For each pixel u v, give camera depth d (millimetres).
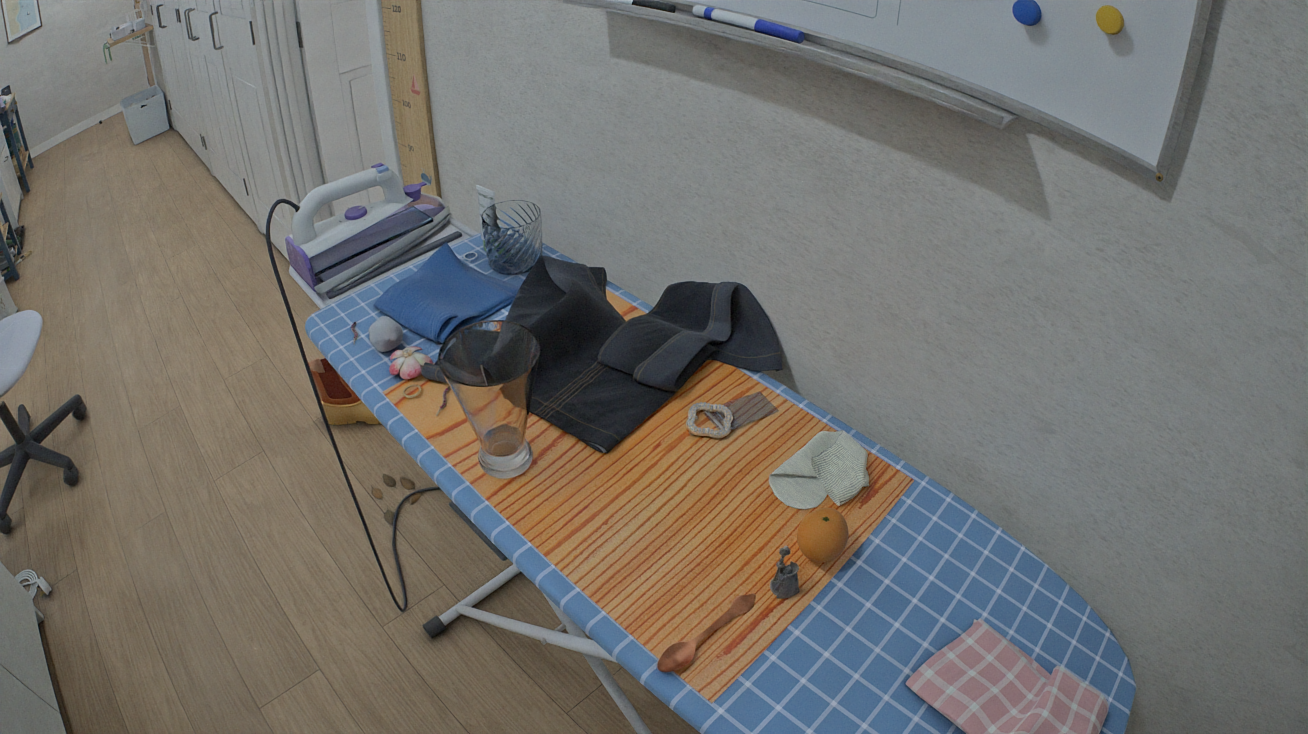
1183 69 344
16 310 2435
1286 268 344
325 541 1637
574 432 736
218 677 1301
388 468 1837
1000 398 632
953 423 692
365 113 2080
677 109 772
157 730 1158
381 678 1364
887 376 734
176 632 1371
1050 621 553
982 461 682
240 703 1262
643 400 772
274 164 2216
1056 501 624
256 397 2034
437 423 750
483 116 1071
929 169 580
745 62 670
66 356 2180
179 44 3044
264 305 2424
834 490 673
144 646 1321
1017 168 512
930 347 673
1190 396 461
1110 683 491
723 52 683
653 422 758
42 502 1610
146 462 1789
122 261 2747
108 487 1696
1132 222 448
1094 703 452
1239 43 300
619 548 633
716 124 742
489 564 1618
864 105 597
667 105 780
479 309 900
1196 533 495
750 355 839
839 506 671
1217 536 475
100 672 1233
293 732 1232
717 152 762
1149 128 392
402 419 754
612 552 630
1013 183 522
